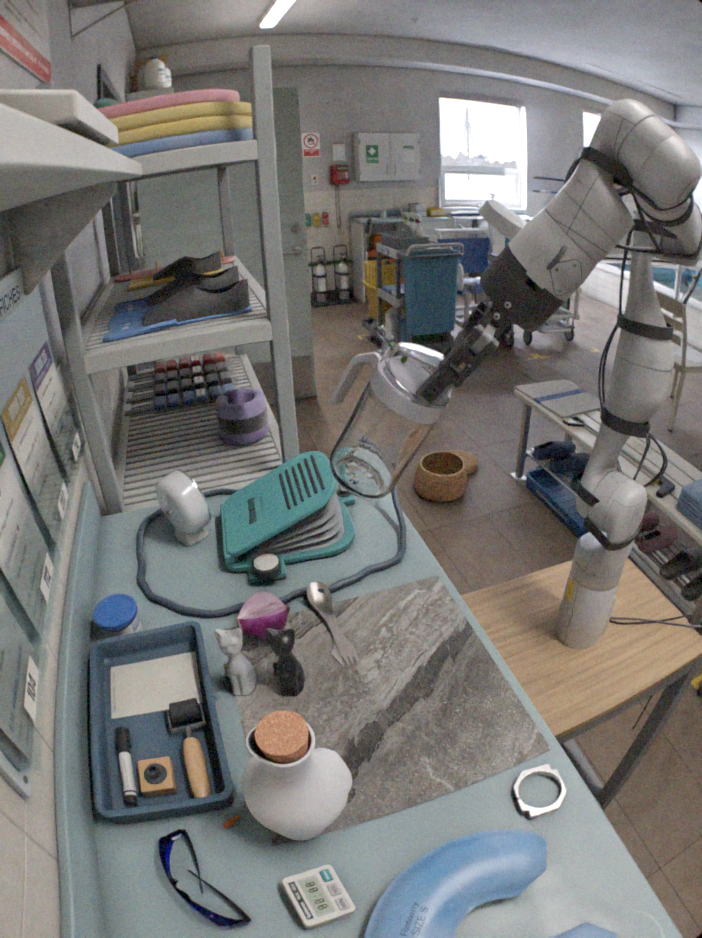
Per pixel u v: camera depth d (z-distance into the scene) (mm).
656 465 2043
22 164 132
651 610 971
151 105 865
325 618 855
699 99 4757
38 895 344
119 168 436
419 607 879
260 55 815
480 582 2211
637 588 1029
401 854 530
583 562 840
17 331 710
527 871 453
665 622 932
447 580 933
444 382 515
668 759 1382
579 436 2266
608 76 4981
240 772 635
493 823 553
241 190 3009
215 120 914
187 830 555
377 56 4569
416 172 5567
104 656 784
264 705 726
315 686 753
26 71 710
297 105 2848
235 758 653
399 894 452
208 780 603
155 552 1024
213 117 911
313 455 1063
